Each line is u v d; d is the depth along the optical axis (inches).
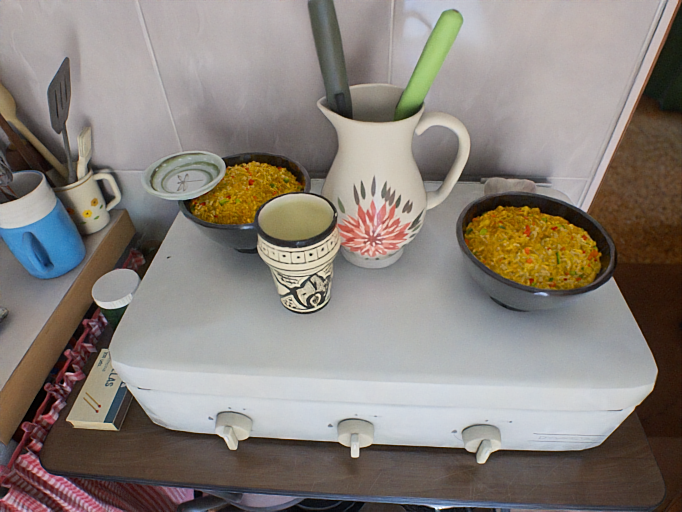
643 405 53.63
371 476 19.59
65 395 23.10
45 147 26.63
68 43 22.84
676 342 60.34
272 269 17.13
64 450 20.65
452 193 24.67
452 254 20.99
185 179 20.05
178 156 20.69
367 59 22.59
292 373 16.61
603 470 19.39
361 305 18.80
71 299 25.19
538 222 17.45
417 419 18.17
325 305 18.73
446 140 25.54
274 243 15.26
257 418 19.12
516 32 21.12
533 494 18.78
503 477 19.36
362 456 20.26
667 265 71.59
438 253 21.06
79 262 26.51
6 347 22.16
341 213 17.83
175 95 24.64
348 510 36.68
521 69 22.36
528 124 24.46
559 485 19.01
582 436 18.55
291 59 22.84
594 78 22.37
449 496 18.86
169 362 16.97
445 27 13.82
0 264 26.86
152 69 23.64
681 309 64.65
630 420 21.07
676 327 62.24
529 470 19.54
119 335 18.01
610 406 16.61
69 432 21.32
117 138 26.86
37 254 24.22
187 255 21.41
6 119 24.84
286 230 17.97
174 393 18.18
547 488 18.94
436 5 20.56
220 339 17.67
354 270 20.35
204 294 19.49
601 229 17.27
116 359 17.28
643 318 63.66
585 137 24.74
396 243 18.36
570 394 16.08
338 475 19.66
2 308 23.55
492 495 18.82
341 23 21.43
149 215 31.18
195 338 17.73
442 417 17.91
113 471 19.91
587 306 18.43
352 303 18.90
